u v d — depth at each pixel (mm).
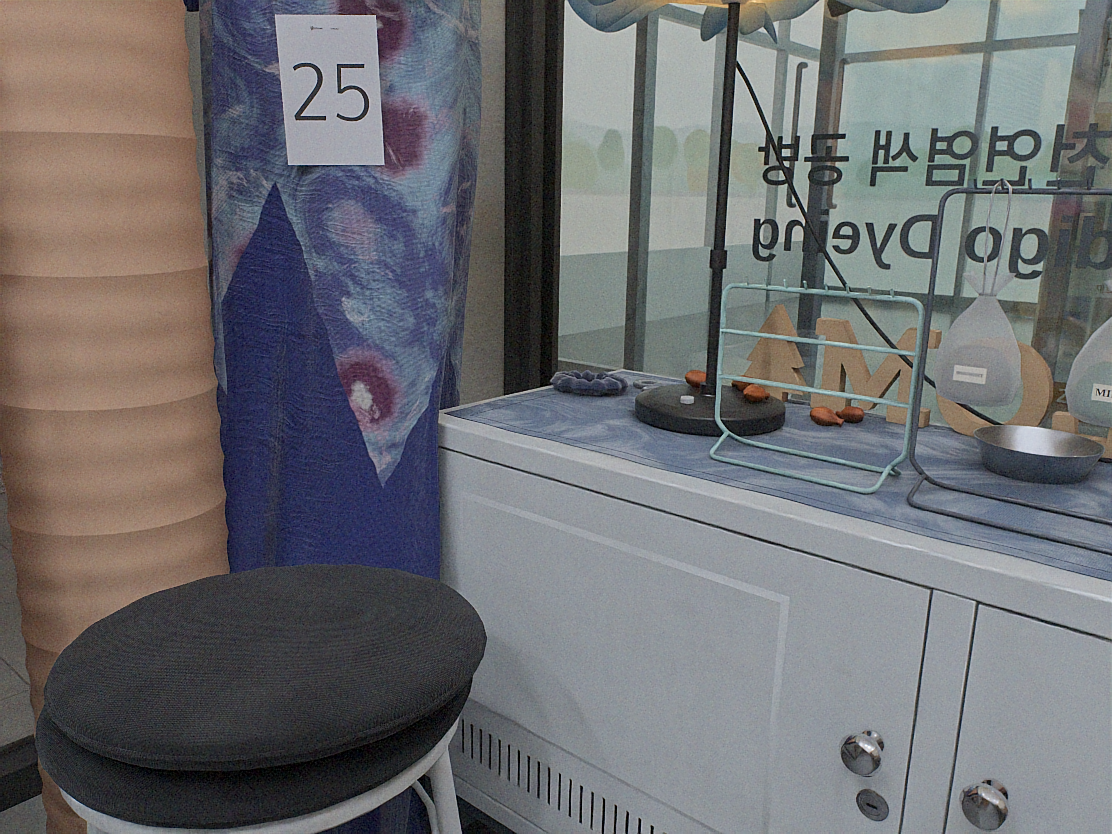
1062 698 603
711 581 774
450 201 943
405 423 974
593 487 847
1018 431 883
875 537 671
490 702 1002
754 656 758
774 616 738
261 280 961
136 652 696
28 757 1159
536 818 988
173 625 743
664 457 862
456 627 751
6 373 815
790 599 728
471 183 1006
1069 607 589
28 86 745
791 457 869
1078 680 594
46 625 868
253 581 840
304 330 979
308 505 995
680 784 838
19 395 813
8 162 762
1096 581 599
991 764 643
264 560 967
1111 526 699
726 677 781
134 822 603
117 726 602
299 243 965
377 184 943
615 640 861
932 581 647
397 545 989
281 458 989
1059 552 645
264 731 594
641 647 840
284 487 996
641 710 854
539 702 948
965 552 645
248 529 963
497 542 948
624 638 852
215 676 655
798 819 760
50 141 758
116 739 594
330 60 902
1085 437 845
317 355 975
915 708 676
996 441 879
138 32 779
